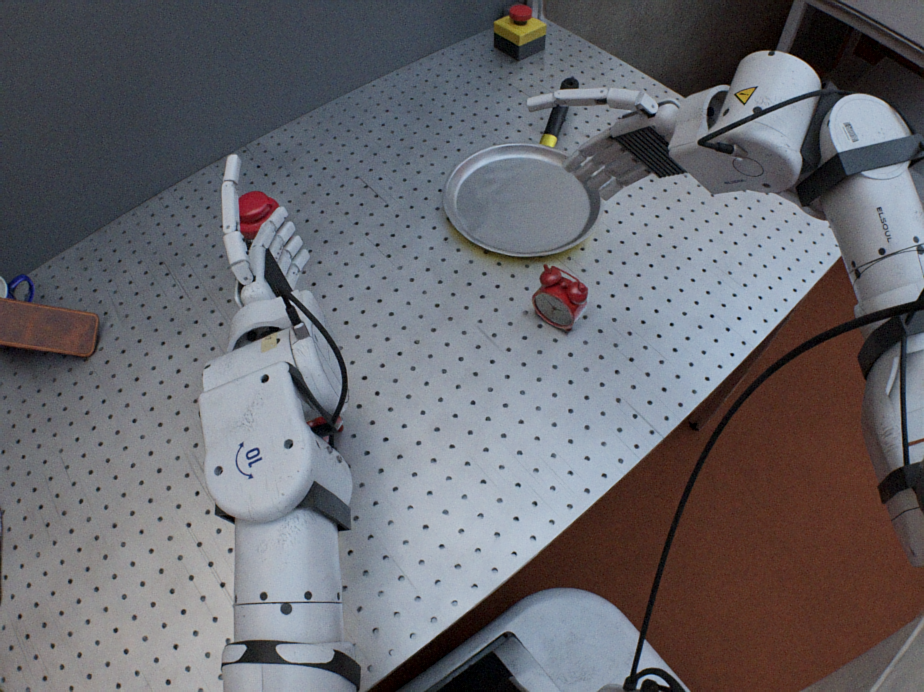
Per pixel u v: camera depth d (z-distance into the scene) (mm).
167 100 764
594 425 632
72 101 669
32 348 654
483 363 678
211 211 829
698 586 1204
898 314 211
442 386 664
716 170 475
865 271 409
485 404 650
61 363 695
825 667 1079
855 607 1142
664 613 1178
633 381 659
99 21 625
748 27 1839
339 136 906
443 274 749
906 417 348
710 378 656
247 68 814
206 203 839
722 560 1232
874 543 1218
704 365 666
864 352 424
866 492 1288
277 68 848
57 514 586
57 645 507
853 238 415
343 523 424
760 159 427
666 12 1469
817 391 1447
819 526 1254
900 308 209
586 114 918
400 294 735
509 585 1230
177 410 656
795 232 774
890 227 389
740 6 1703
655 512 1303
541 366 674
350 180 850
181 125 806
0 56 568
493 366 676
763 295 717
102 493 600
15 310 649
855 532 1237
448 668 819
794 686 1065
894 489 351
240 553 374
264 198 676
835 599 1158
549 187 825
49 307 675
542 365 674
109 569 554
